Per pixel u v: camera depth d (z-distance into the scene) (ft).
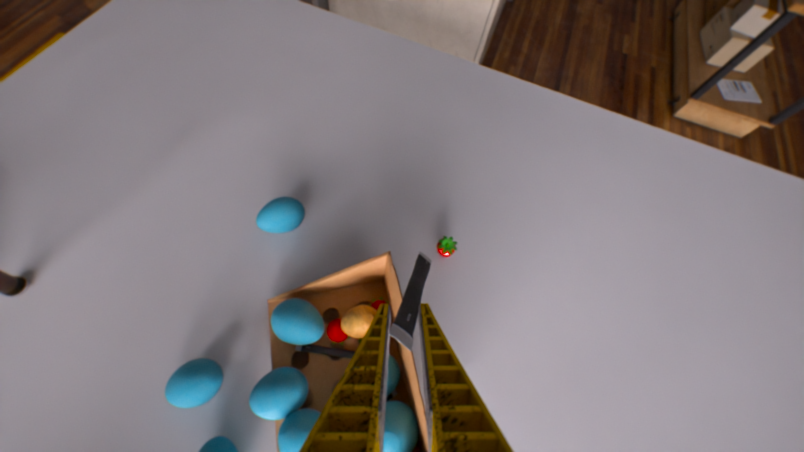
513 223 1.989
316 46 2.469
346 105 2.258
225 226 1.826
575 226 2.017
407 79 2.409
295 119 2.172
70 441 1.380
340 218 1.905
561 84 6.066
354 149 2.113
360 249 1.838
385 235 1.886
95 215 1.789
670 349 1.755
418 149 2.156
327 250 1.819
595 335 1.751
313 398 1.515
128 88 2.160
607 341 1.744
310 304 1.471
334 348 1.502
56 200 1.805
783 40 7.245
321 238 1.845
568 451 1.519
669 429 1.594
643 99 6.087
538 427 1.549
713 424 1.620
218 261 1.743
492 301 1.780
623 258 1.955
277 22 2.541
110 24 2.383
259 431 1.450
